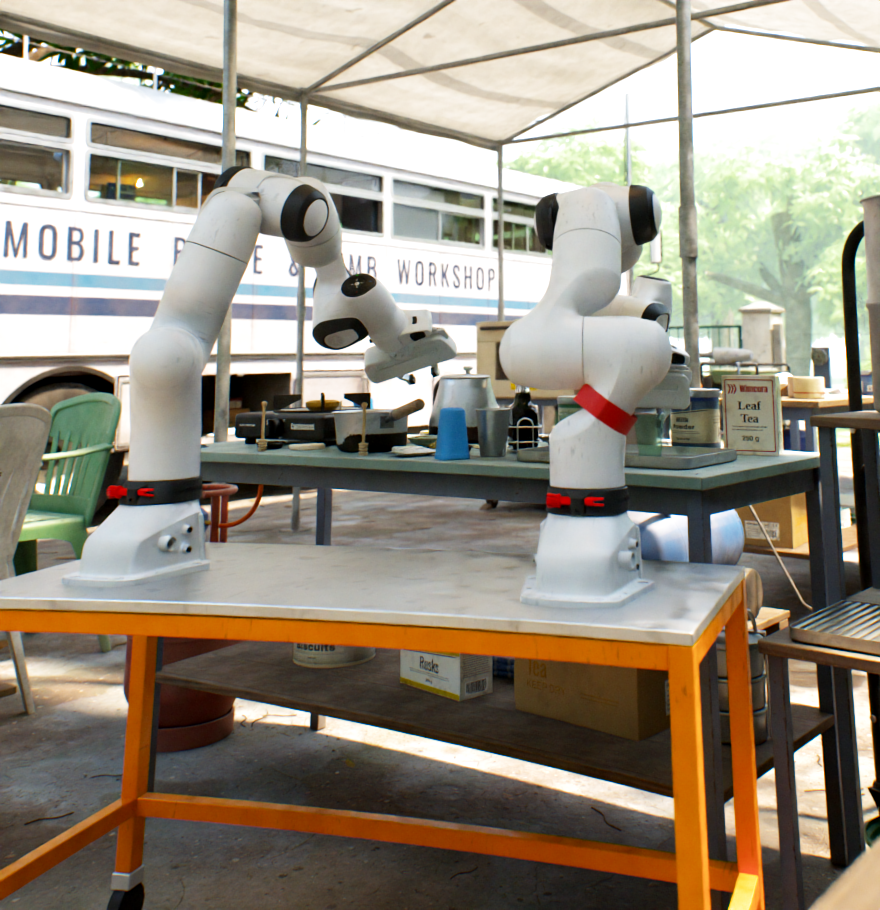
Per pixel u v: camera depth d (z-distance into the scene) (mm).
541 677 2295
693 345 3062
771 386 2360
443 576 1756
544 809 2540
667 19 5514
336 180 11789
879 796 2500
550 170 20972
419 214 9851
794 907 1833
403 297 9450
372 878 2239
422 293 9654
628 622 1447
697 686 1406
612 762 2036
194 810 2063
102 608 1660
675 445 2463
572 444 1653
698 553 1934
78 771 2869
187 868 2314
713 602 1566
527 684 2315
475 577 1745
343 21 6170
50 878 2312
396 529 6581
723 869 1779
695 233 3099
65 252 6975
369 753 2901
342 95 7177
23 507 3395
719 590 1646
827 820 2312
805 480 2336
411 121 7712
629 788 2656
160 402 1857
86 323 7054
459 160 10699
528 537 6230
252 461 2519
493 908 2117
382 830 1952
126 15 5642
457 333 10006
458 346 10005
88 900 2212
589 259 1753
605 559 1563
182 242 7667
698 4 6505
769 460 2235
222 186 2048
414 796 2622
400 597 1609
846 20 5834
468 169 10528
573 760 2045
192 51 6206
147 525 1820
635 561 1641
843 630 1863
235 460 2549
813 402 4029
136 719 2118
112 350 7185
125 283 7292
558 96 8022
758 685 2144
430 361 2457
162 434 1874
